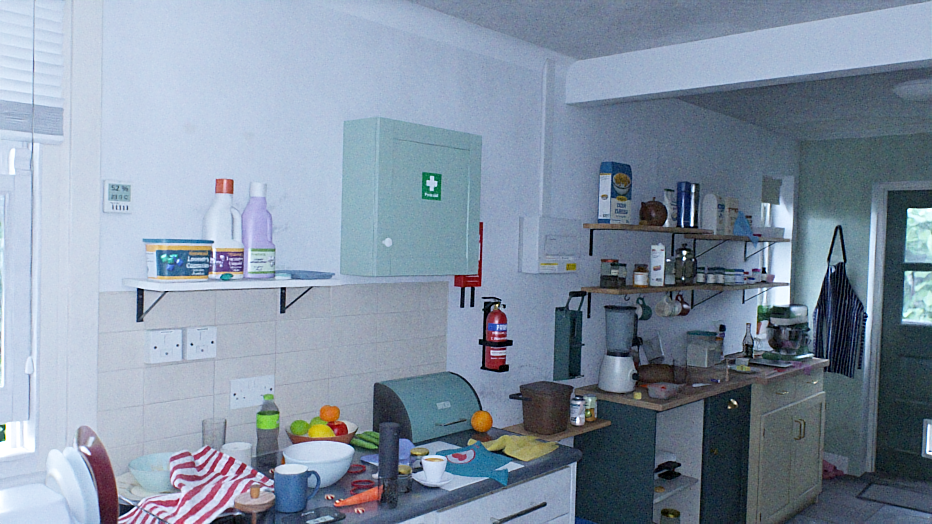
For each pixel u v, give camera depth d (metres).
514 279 3.110
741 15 2.566
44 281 1.796
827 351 5.301
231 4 2.126
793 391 4.241
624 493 3.286
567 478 2.379
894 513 4.497
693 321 4.326
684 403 3.312
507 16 2.656
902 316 5.231
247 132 2.179
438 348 2.786
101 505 1.496
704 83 2.874
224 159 2.130
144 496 1.818
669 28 2.745
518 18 2.676
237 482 1.820
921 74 3.343
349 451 2.056
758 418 3.911
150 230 1.982
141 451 1.981
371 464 2.185
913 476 5.172
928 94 3.470
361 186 2.368
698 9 2.514
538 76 3.171
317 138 2.360
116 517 1.486
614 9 2.540
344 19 2.417
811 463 4.488
